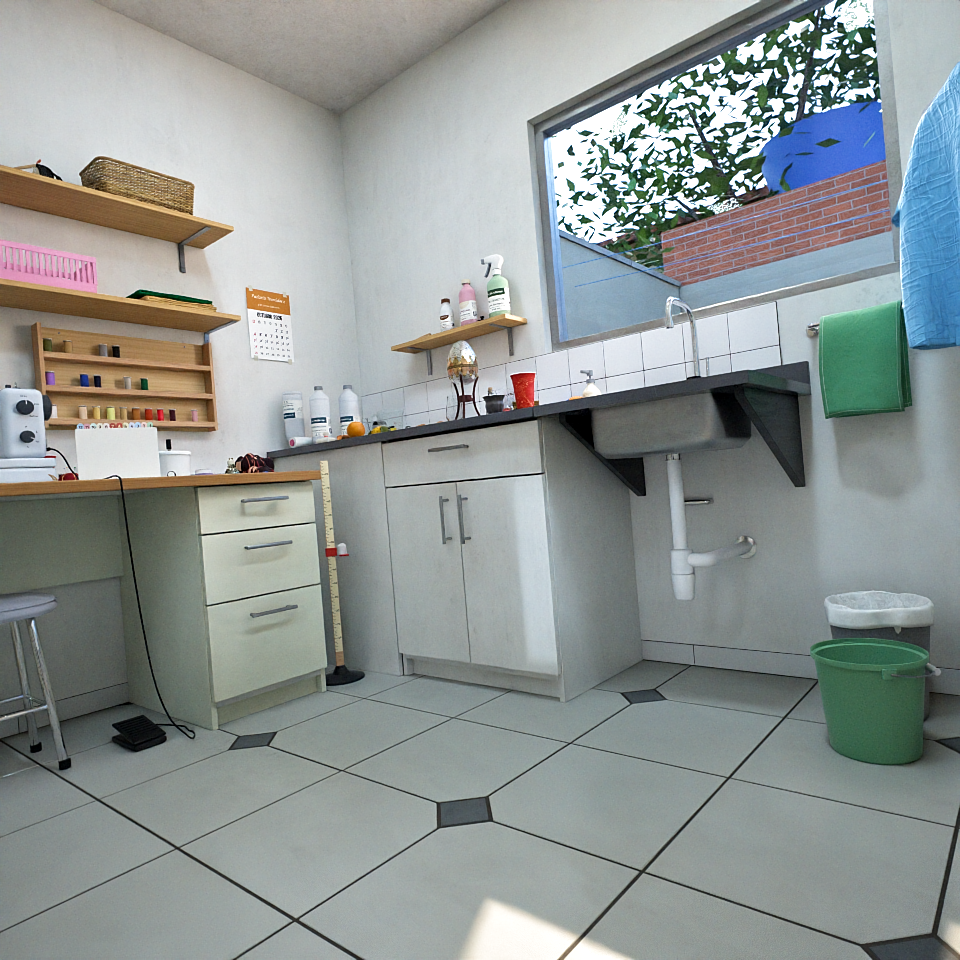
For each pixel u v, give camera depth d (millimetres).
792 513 2021
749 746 1564
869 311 1786
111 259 2412
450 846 1233
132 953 1006
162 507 2119
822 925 945
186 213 2414
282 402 2920
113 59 2463
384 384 3157
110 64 2454
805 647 2016
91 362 2308
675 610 2277
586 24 2383
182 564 2052
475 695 2115
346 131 3241
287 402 2822
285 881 1164
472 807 1377
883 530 1869
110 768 1752
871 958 877
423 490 2283
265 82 2960
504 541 2067
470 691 2160
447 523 2218
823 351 1839
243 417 2772
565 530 2036
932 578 1801
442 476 2222
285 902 1103
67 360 2251
